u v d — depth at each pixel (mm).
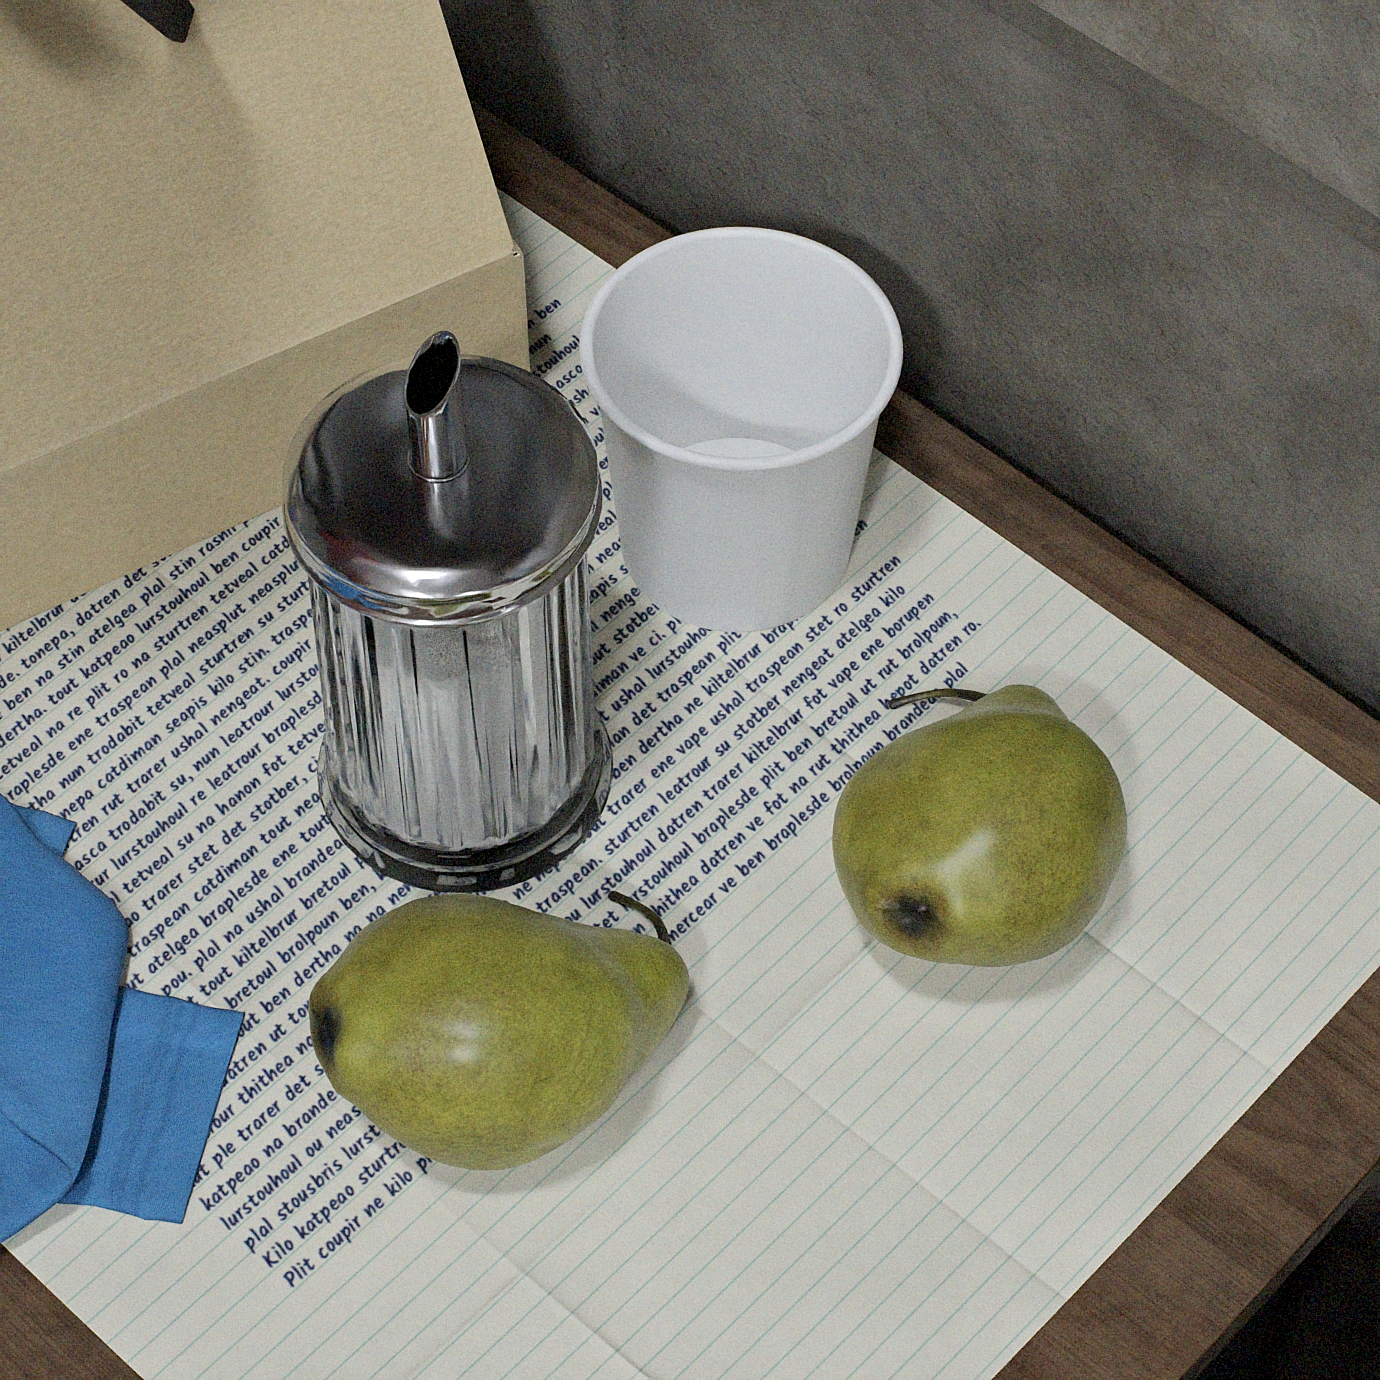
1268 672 860
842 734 847
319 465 740
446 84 836
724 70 900
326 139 827
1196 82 767
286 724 847
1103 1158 777
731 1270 759
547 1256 761
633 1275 758
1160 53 769
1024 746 773
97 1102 772
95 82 793
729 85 902
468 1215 767
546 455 742
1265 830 832
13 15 777
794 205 917
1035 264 856
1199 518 874
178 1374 741
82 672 855
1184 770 842
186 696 851
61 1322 748
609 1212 768
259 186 823
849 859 778
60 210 801
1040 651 863
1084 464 896
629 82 936
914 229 884
